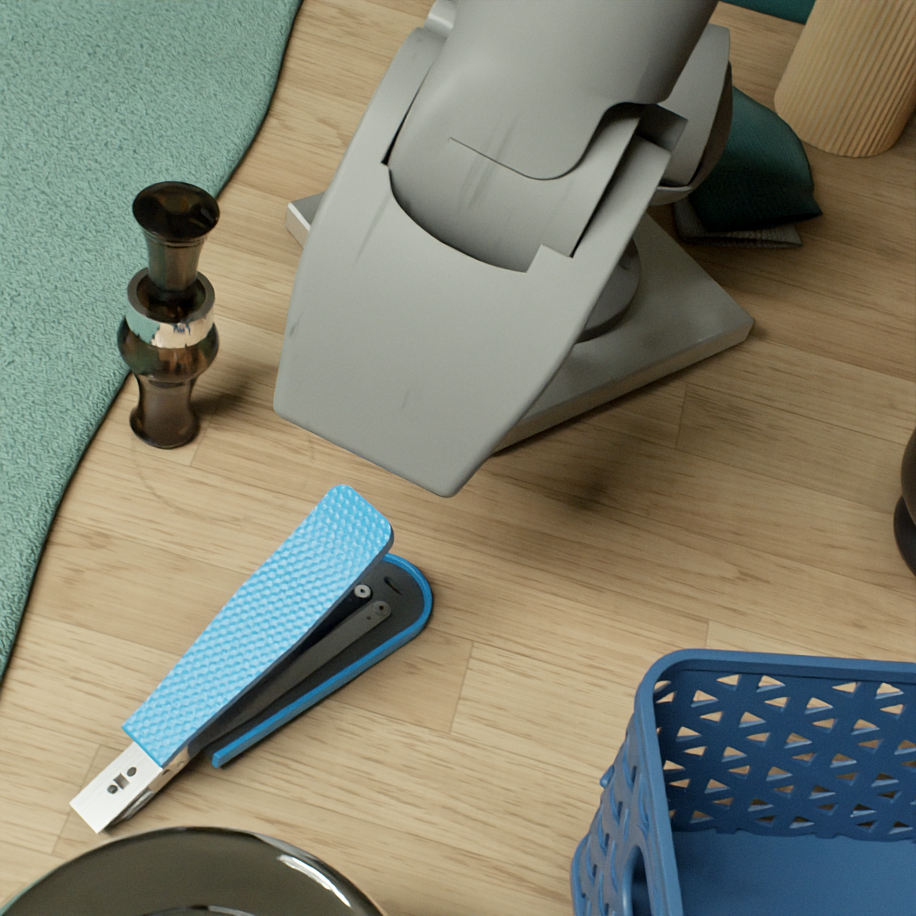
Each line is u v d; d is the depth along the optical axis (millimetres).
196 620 573
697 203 760
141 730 505
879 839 560
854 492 676
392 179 434
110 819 506
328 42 807
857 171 821
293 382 451
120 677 553
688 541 641
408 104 431
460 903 523
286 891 356
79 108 733
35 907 343
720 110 612
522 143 419
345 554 513
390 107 431
